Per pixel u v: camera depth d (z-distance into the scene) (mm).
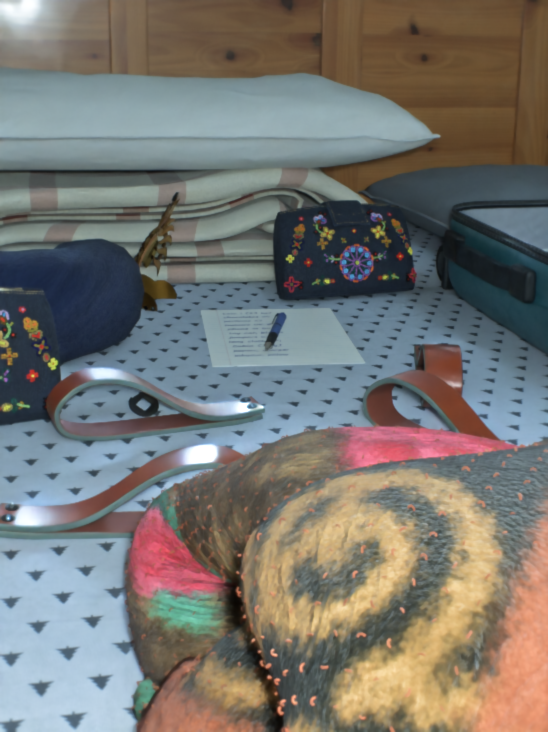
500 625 322
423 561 334
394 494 361
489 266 1106
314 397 983
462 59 1896
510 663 317
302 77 1477
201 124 1299
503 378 1041
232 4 1785
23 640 597
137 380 884
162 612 535
